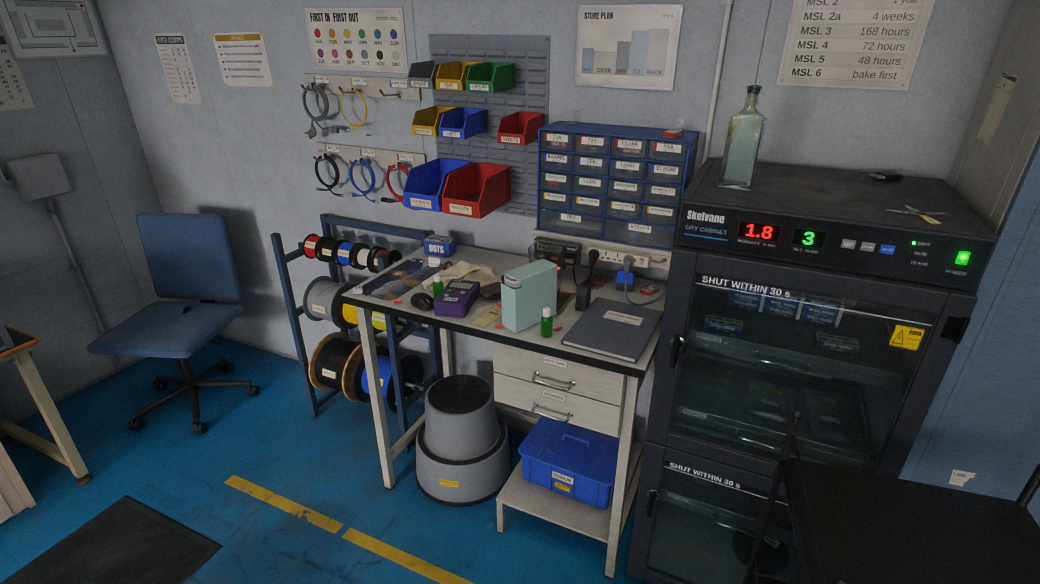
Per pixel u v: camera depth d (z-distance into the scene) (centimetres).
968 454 121.8
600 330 149.7
